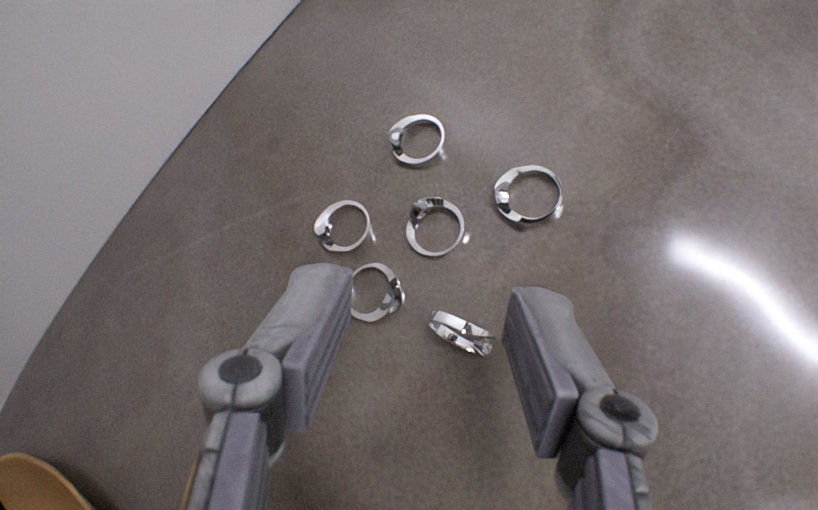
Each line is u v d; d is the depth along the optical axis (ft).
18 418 0.691
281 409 0.207
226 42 0.683
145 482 0.547
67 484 0.503
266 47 0.729
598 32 0.517
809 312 0.354
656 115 0.461
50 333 0.717
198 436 0.540
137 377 0.607
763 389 0.351
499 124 0.526
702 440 0.358
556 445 0.223
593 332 0.419
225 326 0.577
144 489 0.545
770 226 0.388
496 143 0.519
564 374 0.224
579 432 0.197
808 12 0.428
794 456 0.324
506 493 0.401
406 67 0.604
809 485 0.309
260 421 0.180
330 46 0.672
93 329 0.674
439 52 0.592
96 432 0.606
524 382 0.266
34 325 0.699
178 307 0.618
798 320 0.356
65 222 0.650
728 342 0.374
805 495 0.308
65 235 0.661
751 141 0.417
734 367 0.366
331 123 0.621
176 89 0.668
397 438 0.453
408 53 0.611
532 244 0.467
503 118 0.526
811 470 0.313
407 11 0.638
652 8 0.501
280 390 0.202
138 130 0.660
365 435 0.466
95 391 0.631
